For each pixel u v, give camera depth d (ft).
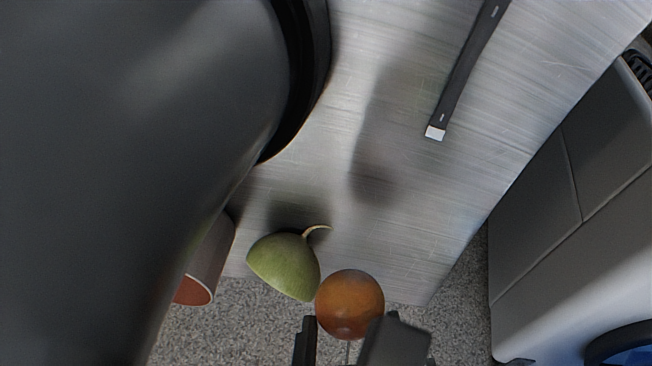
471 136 0.626
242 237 0.852
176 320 0.947
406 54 0.426
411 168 0.705
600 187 0.876
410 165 0.696
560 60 0.448
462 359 1.543
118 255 0.170
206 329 1.011
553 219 1.093
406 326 0.396
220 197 0.324
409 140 0.624
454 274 1.654
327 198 0.766
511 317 1.295
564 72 0.473
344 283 0.752
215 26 0.177
